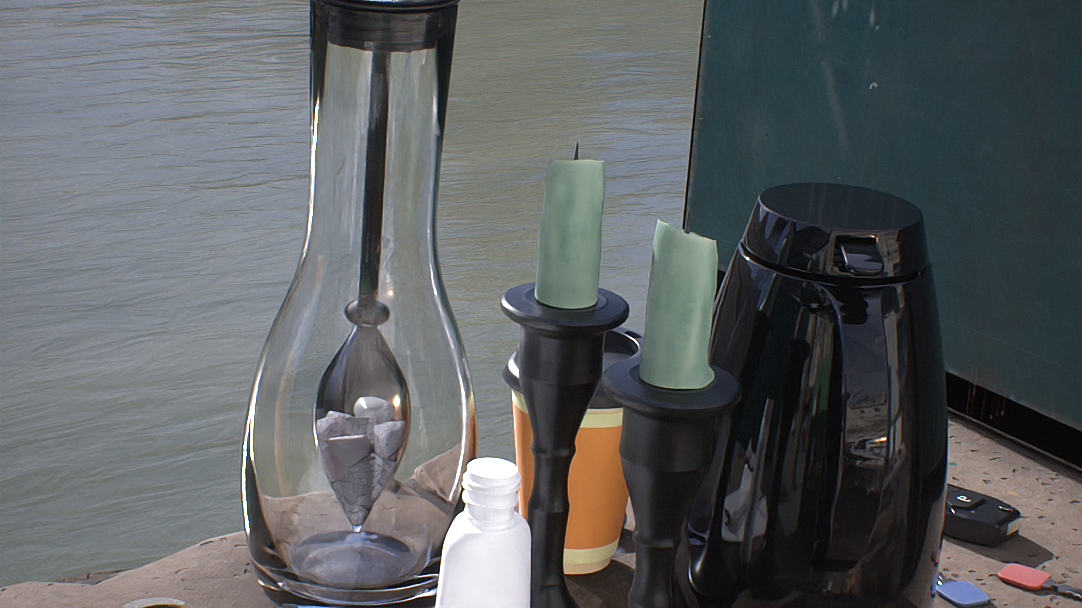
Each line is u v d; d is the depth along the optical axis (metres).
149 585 1.179
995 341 1.439
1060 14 1.363
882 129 1.491
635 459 0.987
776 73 1.563
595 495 1.199
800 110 1.549
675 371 0.975
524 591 1.019
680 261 0.960
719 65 1.607
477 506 0.994
